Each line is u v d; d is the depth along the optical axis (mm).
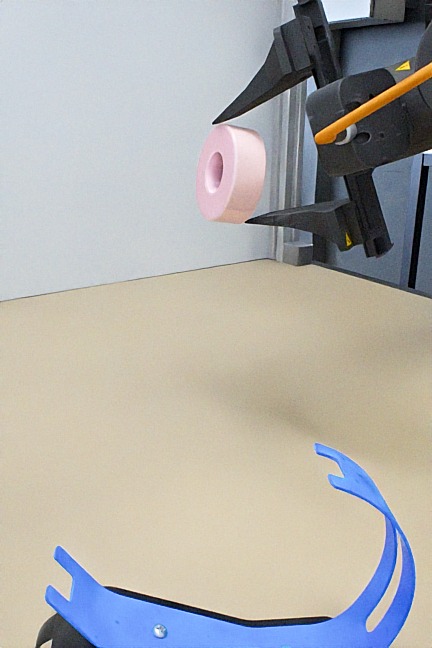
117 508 459
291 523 445
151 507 461
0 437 553
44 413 595
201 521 446
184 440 551
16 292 928
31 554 412
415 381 672
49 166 906
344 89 325
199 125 1027
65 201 933
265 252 1180
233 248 1135
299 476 501
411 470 510
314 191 3134
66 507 459
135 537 429
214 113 1037
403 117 350
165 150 1004
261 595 380
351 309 901
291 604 374
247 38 1034
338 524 444
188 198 1053
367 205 437
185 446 542
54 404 613
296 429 572
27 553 413
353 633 320
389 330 821
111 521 445
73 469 506
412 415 600
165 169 1014
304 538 430
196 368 698
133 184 989
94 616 294
